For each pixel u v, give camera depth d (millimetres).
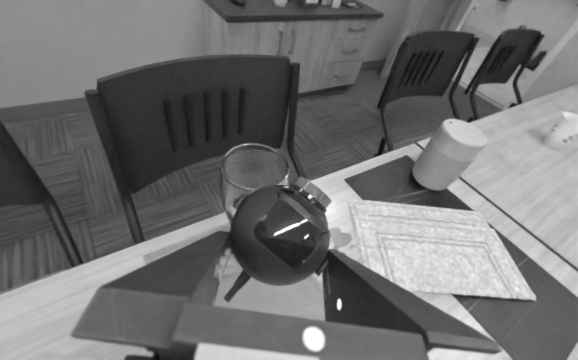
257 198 137
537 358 399
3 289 996
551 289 485
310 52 1906
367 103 2392
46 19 1341
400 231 509
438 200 595
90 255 1128
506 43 1343
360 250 471
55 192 1300
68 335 330
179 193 1413
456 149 521
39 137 1517
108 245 1169
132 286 61
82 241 1162
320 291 416
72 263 575
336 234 492
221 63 615
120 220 1256
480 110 2665
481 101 2814
